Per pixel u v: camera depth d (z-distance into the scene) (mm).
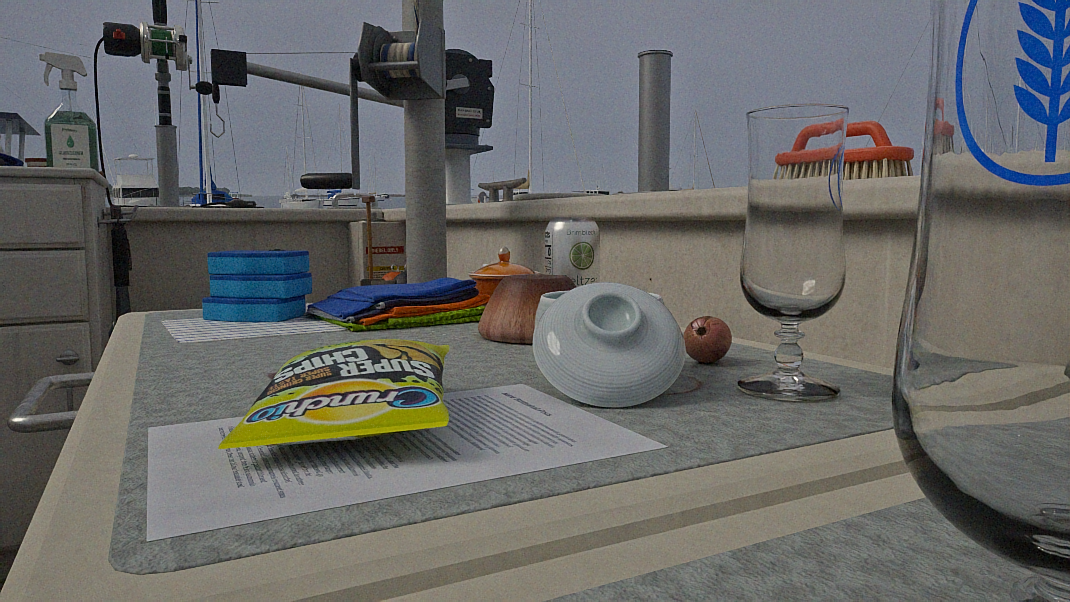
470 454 364
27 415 498
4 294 1440
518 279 714
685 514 305
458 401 472
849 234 759
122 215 1898
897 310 714
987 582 234
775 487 331
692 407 457
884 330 728
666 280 1038
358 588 242
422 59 1193
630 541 271
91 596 229
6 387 1455
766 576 239
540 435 396
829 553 255
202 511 292
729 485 326
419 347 442
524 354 642
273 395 377
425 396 373
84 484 327
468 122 1932
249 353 649
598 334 455
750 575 239
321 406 360
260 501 303
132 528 277
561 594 230
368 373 390
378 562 253
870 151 791
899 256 709
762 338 877
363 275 2054
